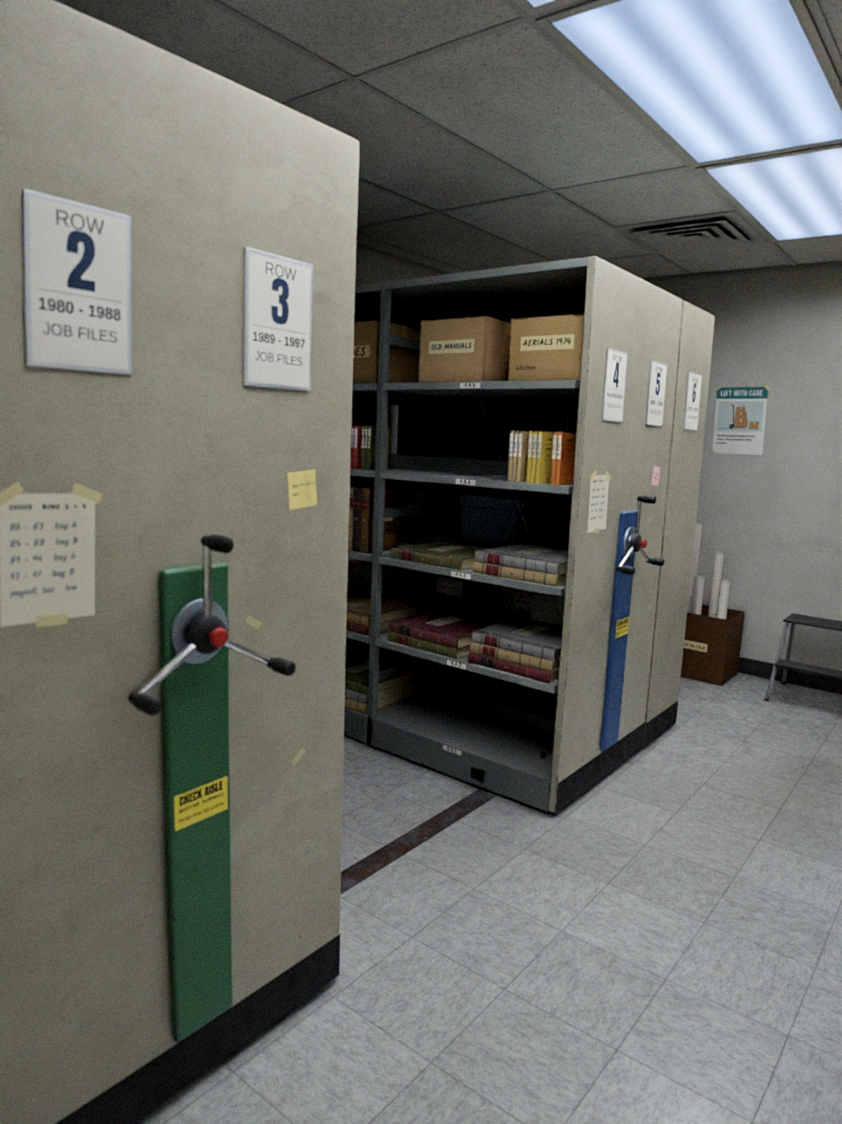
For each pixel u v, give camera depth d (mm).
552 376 2581
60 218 1082
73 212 1096
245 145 1319
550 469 2716
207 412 1335
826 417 4153
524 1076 1583
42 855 1194
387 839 2537
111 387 1187
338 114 2466
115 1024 1343
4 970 1164
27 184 1043
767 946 2035
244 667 1481
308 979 1753
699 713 3864
